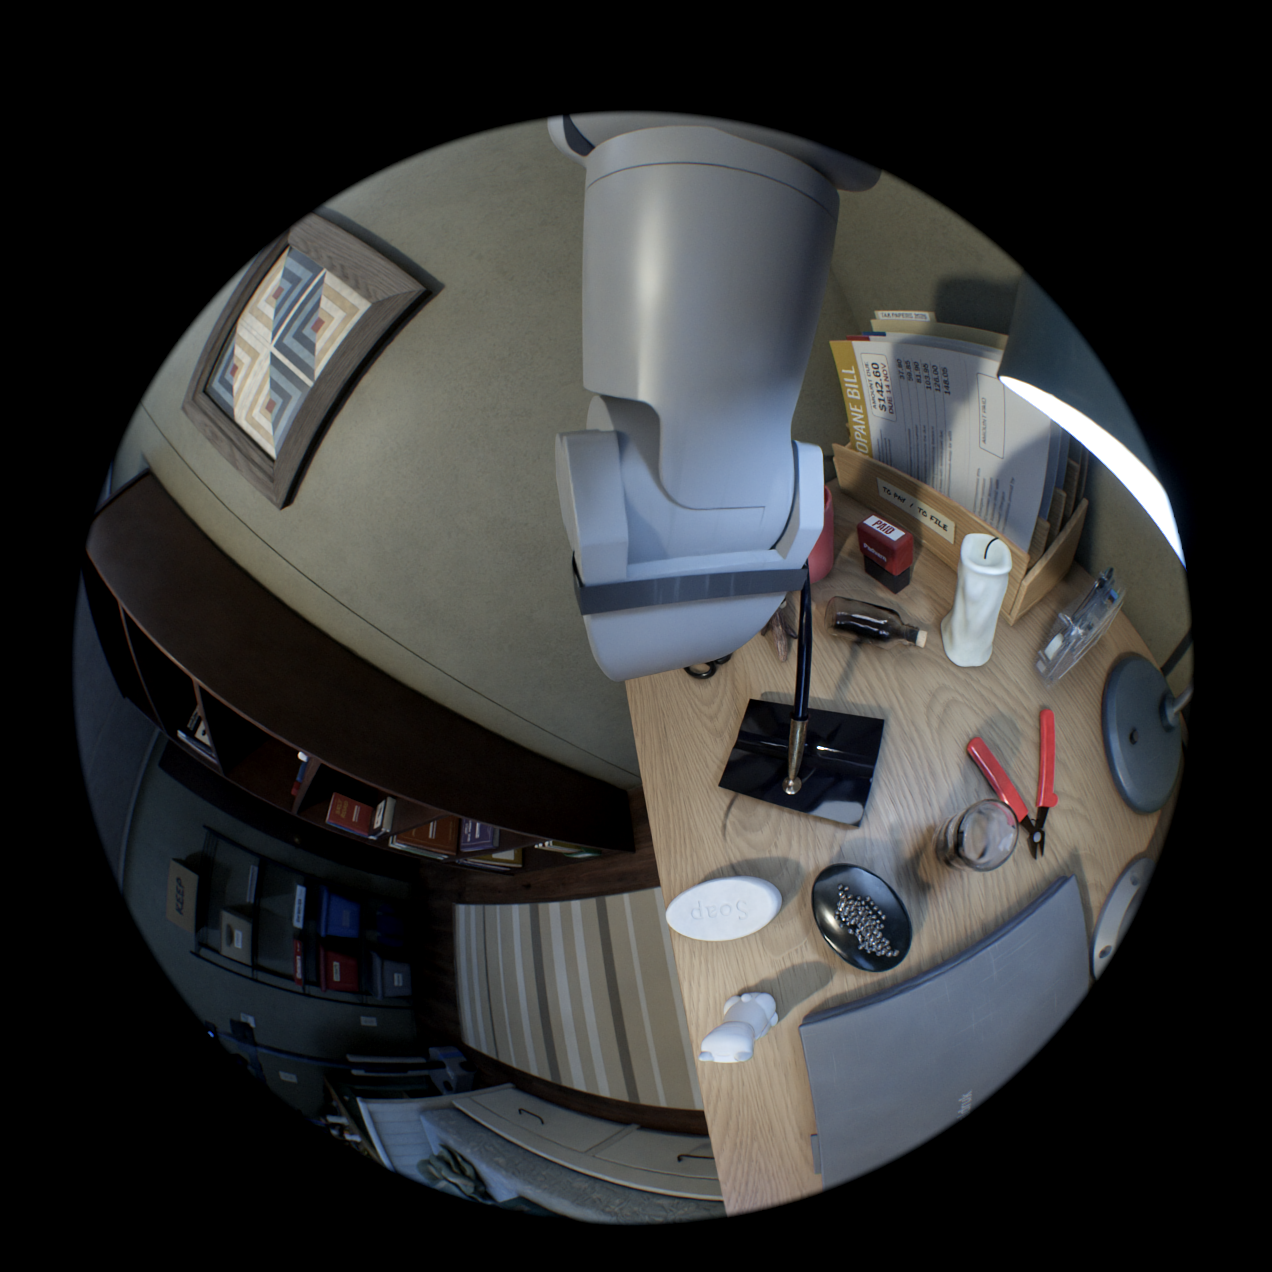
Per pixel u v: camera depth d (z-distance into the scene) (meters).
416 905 1.574
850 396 0.251
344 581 0.426
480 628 0.564
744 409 0.058
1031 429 0.065
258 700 0.312
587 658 0.663
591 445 0.068
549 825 0.804
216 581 0.257
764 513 0.089
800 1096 0.072
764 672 0.326
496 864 1.136
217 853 0.589
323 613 0.456
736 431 0.063
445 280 0.152
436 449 0.327
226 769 0.444
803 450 0.079
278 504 0.267
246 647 0.311
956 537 0.202
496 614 0.548
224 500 0.214
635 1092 0.447
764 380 0.052
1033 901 0.064
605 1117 0.379
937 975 0.082
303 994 0.460
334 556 0.388
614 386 0.060
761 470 0.075
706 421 0.061
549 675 0.683
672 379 0.053
